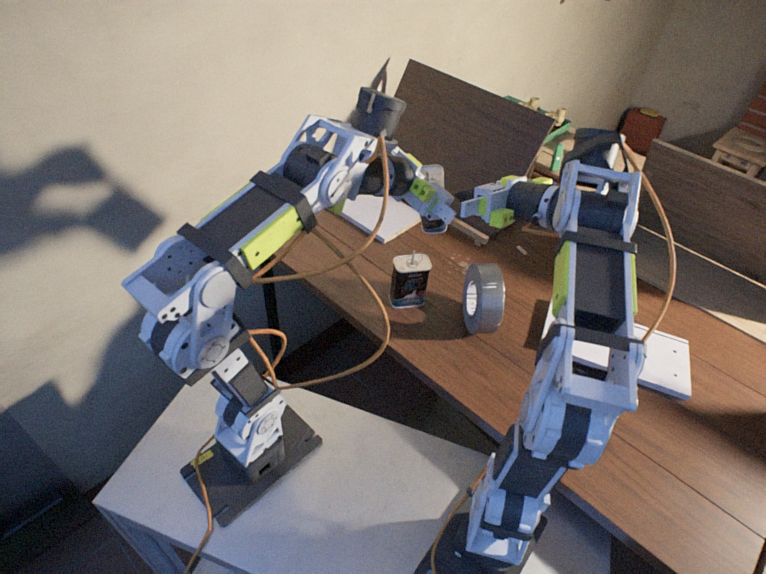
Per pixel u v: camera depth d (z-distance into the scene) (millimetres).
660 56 2906
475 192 696
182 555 1379
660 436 855
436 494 816
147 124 922
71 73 787
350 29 1154
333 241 1161
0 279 880
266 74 1053
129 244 1033
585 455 470
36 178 833
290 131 1189
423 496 812
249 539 743
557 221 561
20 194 828
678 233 1212
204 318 498
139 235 1039
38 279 931
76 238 942
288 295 1550
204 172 1073
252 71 1024
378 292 1052
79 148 857
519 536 632
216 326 519
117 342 1152
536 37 1812
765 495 793
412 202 717
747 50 2618
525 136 1117
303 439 856
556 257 546
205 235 502
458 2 1384
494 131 1157
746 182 959
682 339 1005
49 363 1048
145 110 905
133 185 968
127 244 1030
